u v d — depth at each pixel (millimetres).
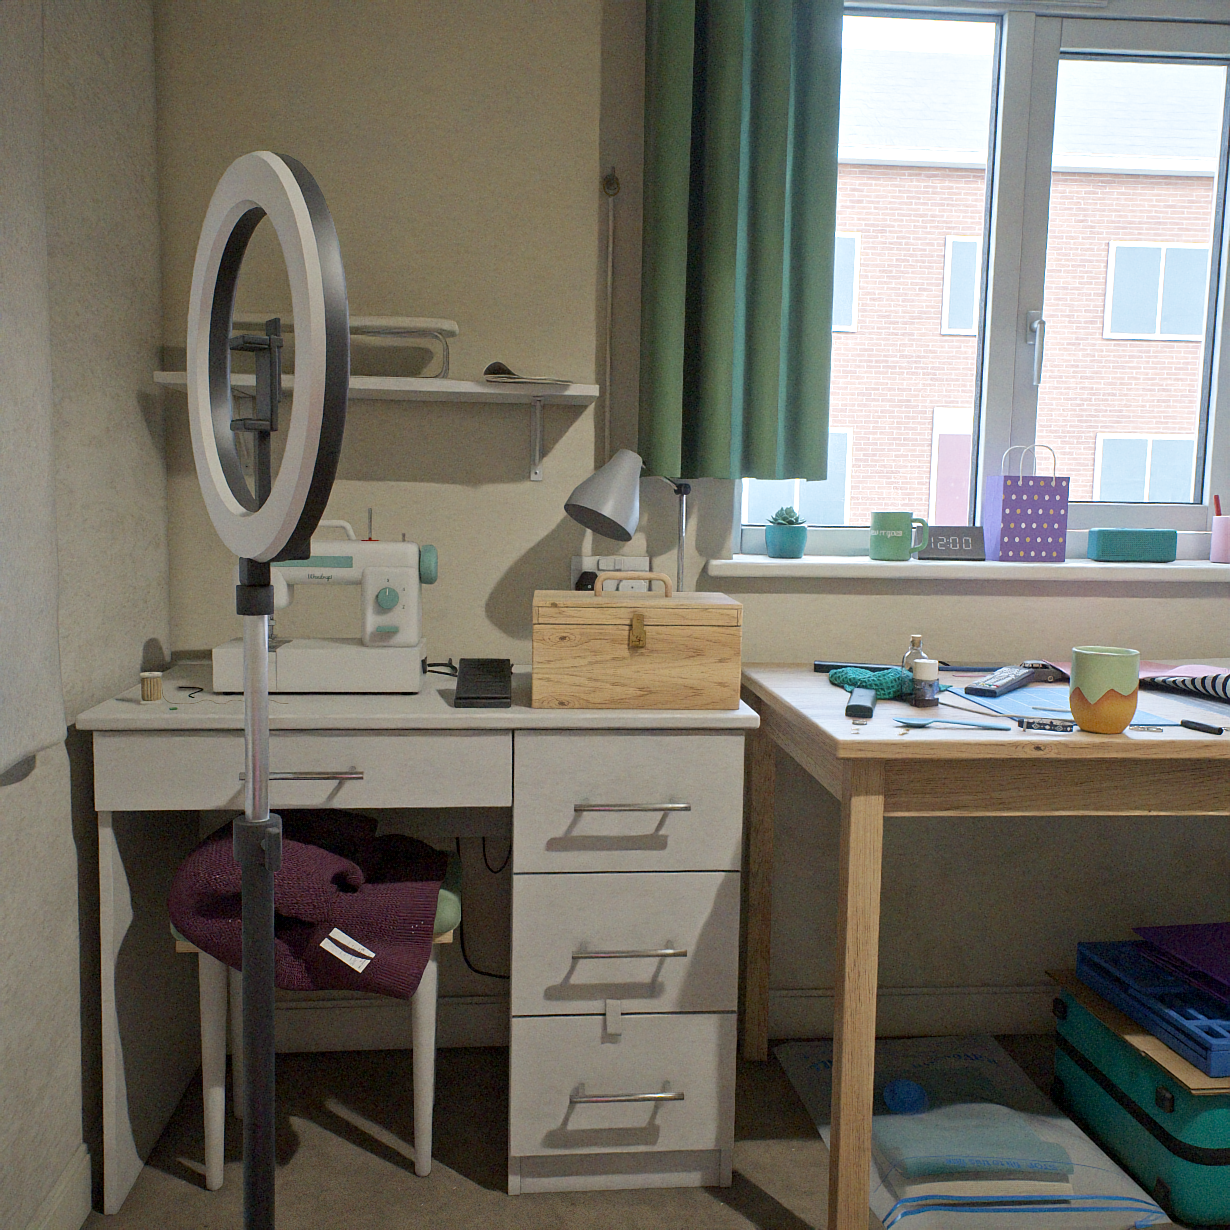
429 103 2044
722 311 1952
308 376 743
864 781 1501
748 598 2186
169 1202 1720
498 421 2110
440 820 2133
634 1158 1760
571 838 1678
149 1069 1828
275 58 2014
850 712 1615
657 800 1684
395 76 2035
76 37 1644
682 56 1910
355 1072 2104
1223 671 1962
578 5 2051
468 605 2138
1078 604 2247
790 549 2249
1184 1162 1693
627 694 1695
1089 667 1519
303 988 1634
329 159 2038
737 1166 1830
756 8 1971
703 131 2059
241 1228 1661
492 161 2064
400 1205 1717
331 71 2024
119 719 1592
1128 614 2258
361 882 1701
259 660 875
